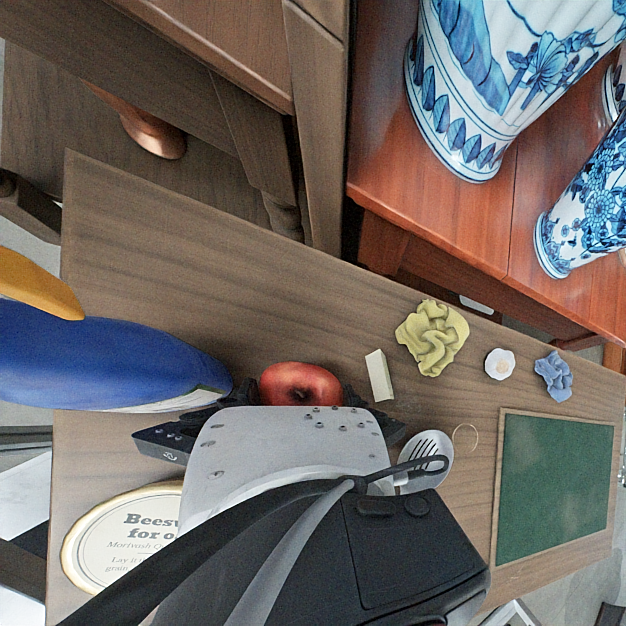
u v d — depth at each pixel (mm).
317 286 251
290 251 237
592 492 551
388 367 296
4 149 407
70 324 105
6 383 99
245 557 59
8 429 376
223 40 192
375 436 153
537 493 446
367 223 327
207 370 174
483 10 182
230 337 218
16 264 68
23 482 483
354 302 271
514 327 1378
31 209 412
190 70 228
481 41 197
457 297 942
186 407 193
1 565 276
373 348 285
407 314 305
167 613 54
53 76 427
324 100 175
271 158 292
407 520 91
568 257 373
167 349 140
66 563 156
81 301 174
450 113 255
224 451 106
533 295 413
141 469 194
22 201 400
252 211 579
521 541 430
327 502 57
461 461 363
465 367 357
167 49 216
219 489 89
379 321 287
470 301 972
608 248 336
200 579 57
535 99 234
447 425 346
